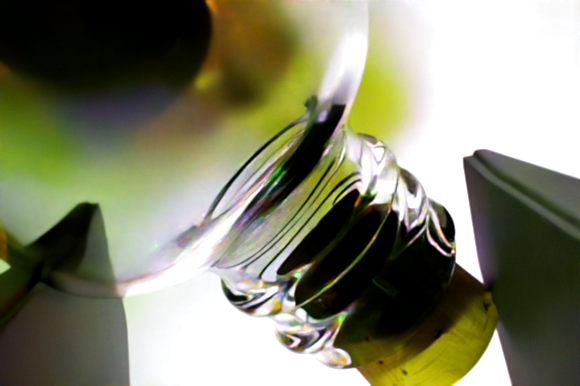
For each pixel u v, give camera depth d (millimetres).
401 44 117
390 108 121
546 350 88
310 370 135
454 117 122
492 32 118
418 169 124
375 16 116
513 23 118
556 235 78
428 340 102
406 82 119
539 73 120
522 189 90
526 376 97
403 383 104
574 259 75
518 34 118
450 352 103
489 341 104
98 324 102
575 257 75
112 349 106
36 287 88
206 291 128
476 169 104
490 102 121
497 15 117
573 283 76
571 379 82
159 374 133
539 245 84
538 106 122
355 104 120
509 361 104
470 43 118
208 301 129
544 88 121
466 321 103
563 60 120
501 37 118
